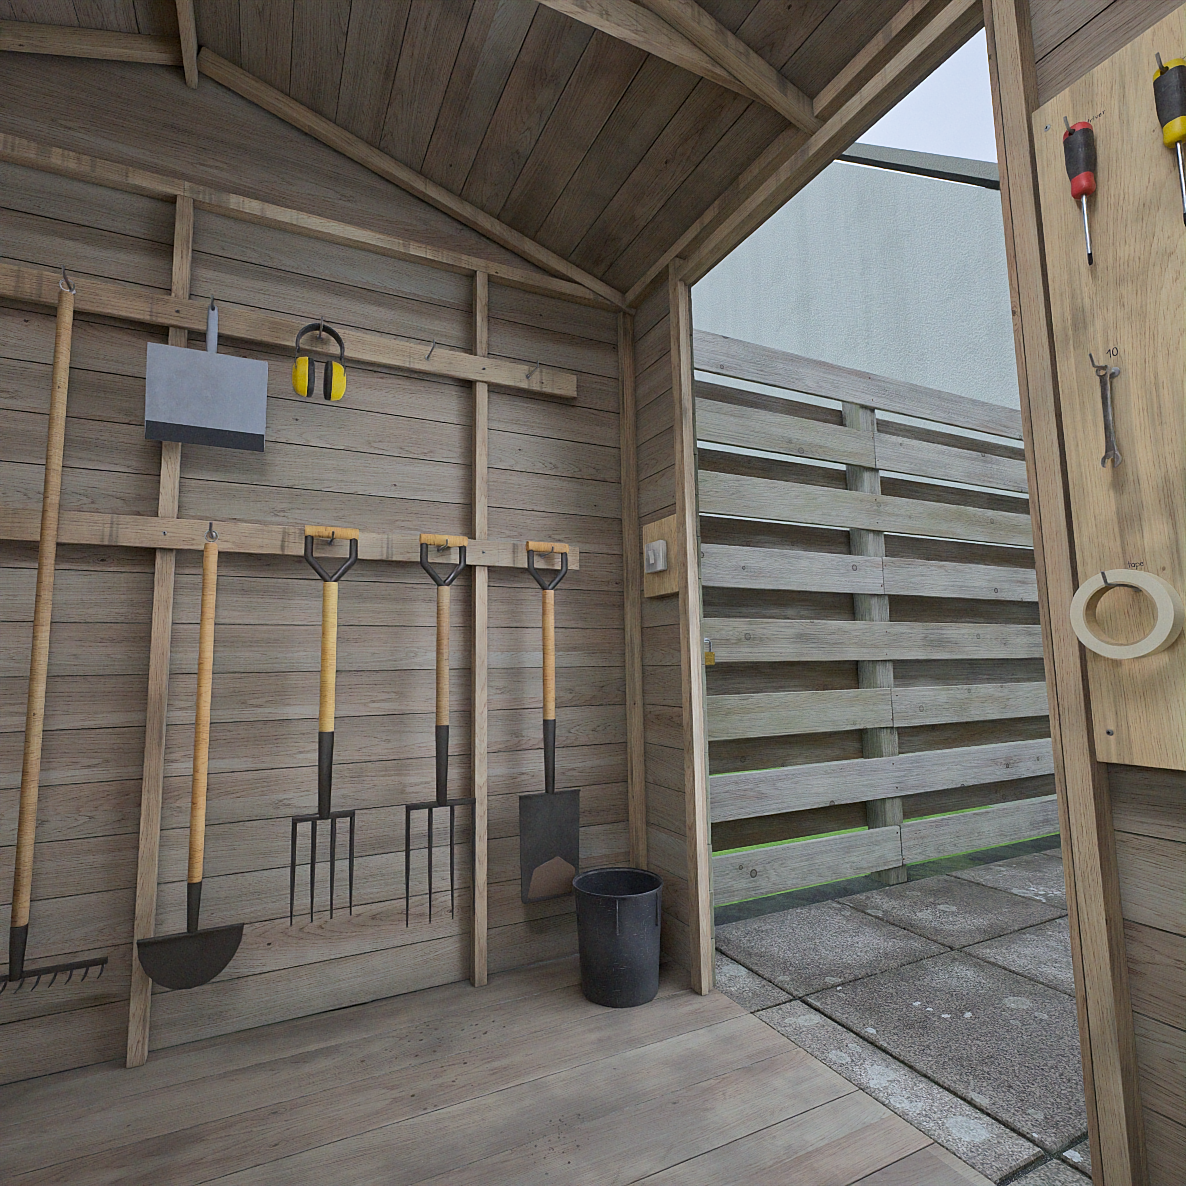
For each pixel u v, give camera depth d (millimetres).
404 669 1920
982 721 3024
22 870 1320
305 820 1549
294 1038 1516
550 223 1970
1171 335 838
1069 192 953
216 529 1577
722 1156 1132
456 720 1839
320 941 1633
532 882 1776
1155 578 805
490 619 1914
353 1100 1295
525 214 1961
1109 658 887
